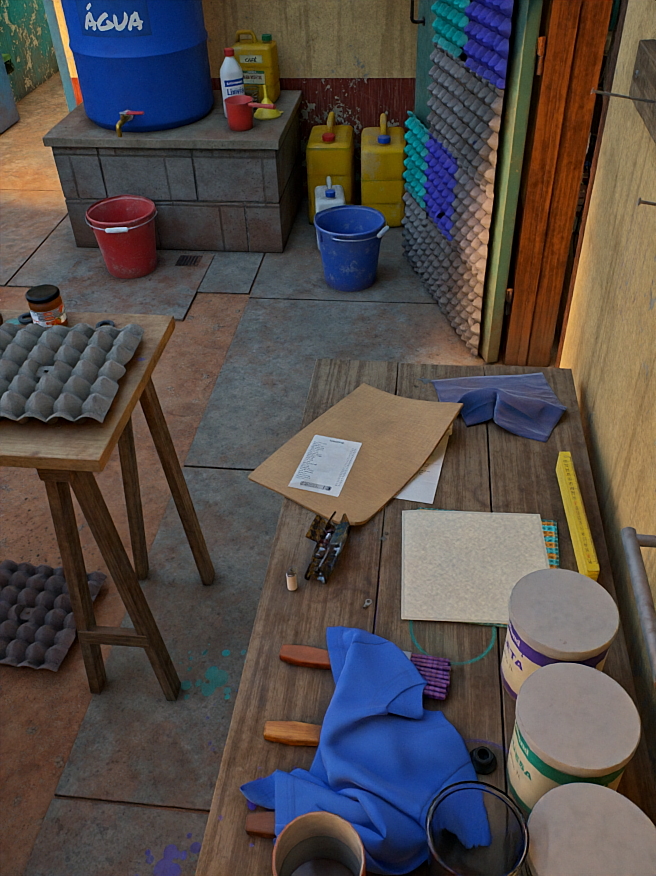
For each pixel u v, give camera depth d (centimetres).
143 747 173.6
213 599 204.2
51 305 158.2
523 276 257.9
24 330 154.5
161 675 175.9
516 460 123.8
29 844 159.5
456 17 245.2
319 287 328.0
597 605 85.9
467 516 114.2
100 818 162.1
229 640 194.3
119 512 231.1
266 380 278.2
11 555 219.6
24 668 191.2
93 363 148.0
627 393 111.1
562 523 113.1
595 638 82.7
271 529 222.6
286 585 106.1
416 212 315.0
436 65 268.1
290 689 94.0
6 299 330.6
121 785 167.2
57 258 356.2
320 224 322.3
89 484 143.2
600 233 134.3
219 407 267.1
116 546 153.3
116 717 179.4
